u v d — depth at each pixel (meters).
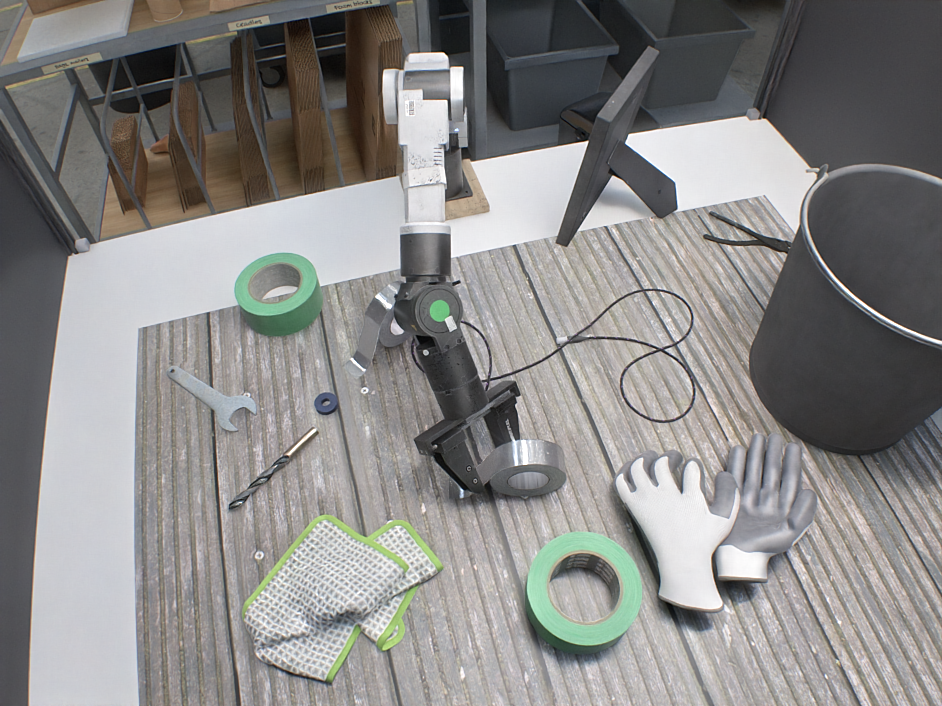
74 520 0.799
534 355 0.934
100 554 0.773
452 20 2.541
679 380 0.905
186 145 1.886
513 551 0.771
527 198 1.129
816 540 0.765
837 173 0.755
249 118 1.927
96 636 0.714
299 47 1.874
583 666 0.693
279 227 1.101
